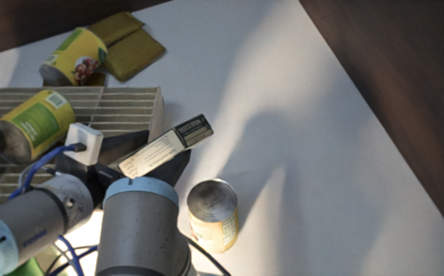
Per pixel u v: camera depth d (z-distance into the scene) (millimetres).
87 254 766
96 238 994
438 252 1123
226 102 1306
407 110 1152
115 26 1374
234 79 1336
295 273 1110
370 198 1182
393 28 1104
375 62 1205
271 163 1227
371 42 1194
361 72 1273
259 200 1186
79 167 790
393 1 1075
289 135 1259
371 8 1152
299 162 1227
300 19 1419
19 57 1384
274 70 1346
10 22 1344
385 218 1160
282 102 1302
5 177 1034
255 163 1228
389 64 1158
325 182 1202
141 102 1204
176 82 1336
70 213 761
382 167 1216
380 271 1107
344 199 1182
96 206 812
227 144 1252
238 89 1322
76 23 1409
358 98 1302
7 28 1353
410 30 1056
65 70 1244
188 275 754
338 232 1148
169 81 1338
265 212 1173
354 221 1158
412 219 1157
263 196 1190
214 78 1339
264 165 1225
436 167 1123
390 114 1217
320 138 1254
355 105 1293
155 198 687
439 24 975
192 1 1457
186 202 1188
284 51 1372
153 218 675
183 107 1302
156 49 1361
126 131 1123
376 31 1162
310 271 1111
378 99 1243
